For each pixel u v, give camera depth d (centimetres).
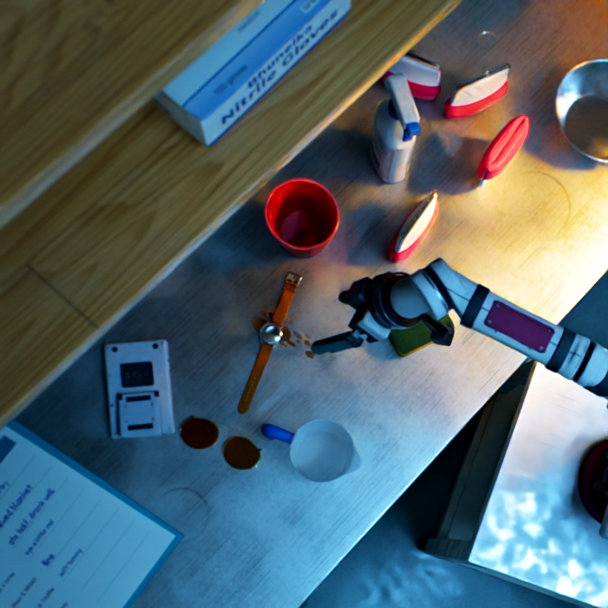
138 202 91.8
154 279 91.3
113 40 61.6
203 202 93.1
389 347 147.7
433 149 153.6
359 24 99.0
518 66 158.7
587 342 110.2
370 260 148.9
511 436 166.7
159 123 93.2
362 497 143.7
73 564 133.4
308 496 142.0
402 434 146.3
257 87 92.4
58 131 60.1
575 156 158.7
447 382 148.9
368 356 146.8
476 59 157.3
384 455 145.3
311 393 144.2
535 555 164.7
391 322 114.3
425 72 146.6
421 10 100.7
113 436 135.9
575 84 156.8
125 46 61.7
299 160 148.6
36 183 59.7
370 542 231.2
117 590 134.2
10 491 133.0
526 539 164.7
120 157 92.0
